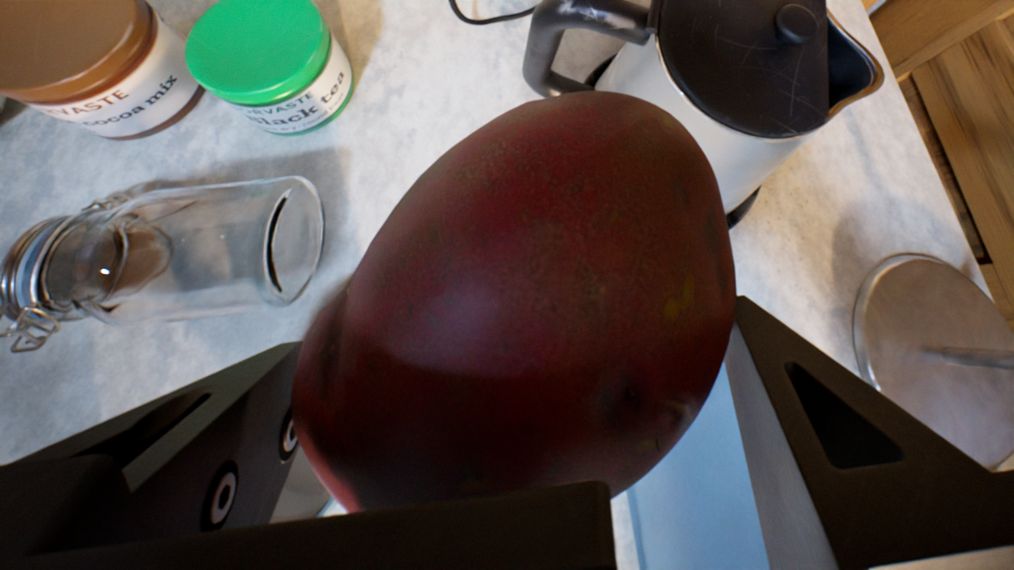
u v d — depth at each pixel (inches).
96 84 13.68
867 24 23.50
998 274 23.67
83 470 2.27
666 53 11.31
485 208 3.16
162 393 13.52
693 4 11.88
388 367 3.01
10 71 12.94
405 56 19.25
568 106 3.83
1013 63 22.96
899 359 16.22
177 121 16.80
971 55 25.02
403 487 3.01
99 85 13.78
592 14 12.09
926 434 3.26
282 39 14.85
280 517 11.38
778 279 17.34
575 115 3.70
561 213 3.09
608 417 3.00
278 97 14.63
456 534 2.04
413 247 3.22
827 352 16.45
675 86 11.20
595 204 3.16
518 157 3.37
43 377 13.31
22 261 12.47
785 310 16.89
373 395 3.04
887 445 3.26
